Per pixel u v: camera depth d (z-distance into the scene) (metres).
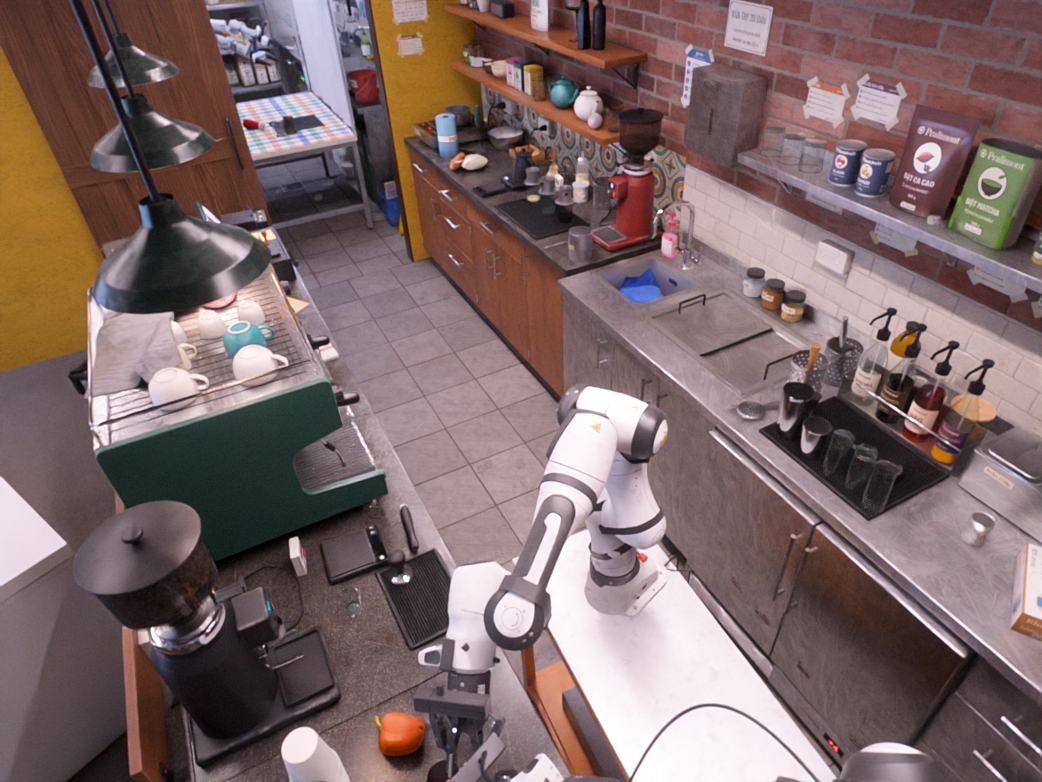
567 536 1.117
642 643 1.649
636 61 2.859
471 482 3.171
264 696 1.346
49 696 2.018
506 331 3.874
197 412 1.440
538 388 3.709
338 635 1.540
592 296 2.711
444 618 1.552
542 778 1.005
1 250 3.693
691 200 2.929
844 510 1.797
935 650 1.598
